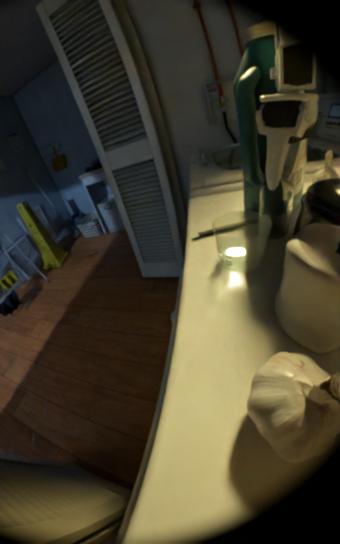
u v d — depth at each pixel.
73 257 2.469
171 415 0.112
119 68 0.750
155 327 1.190
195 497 0.068
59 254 2.450
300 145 0.149
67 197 3.153
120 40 0.623
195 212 0.340
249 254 0.205
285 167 0.173
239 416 0.095
